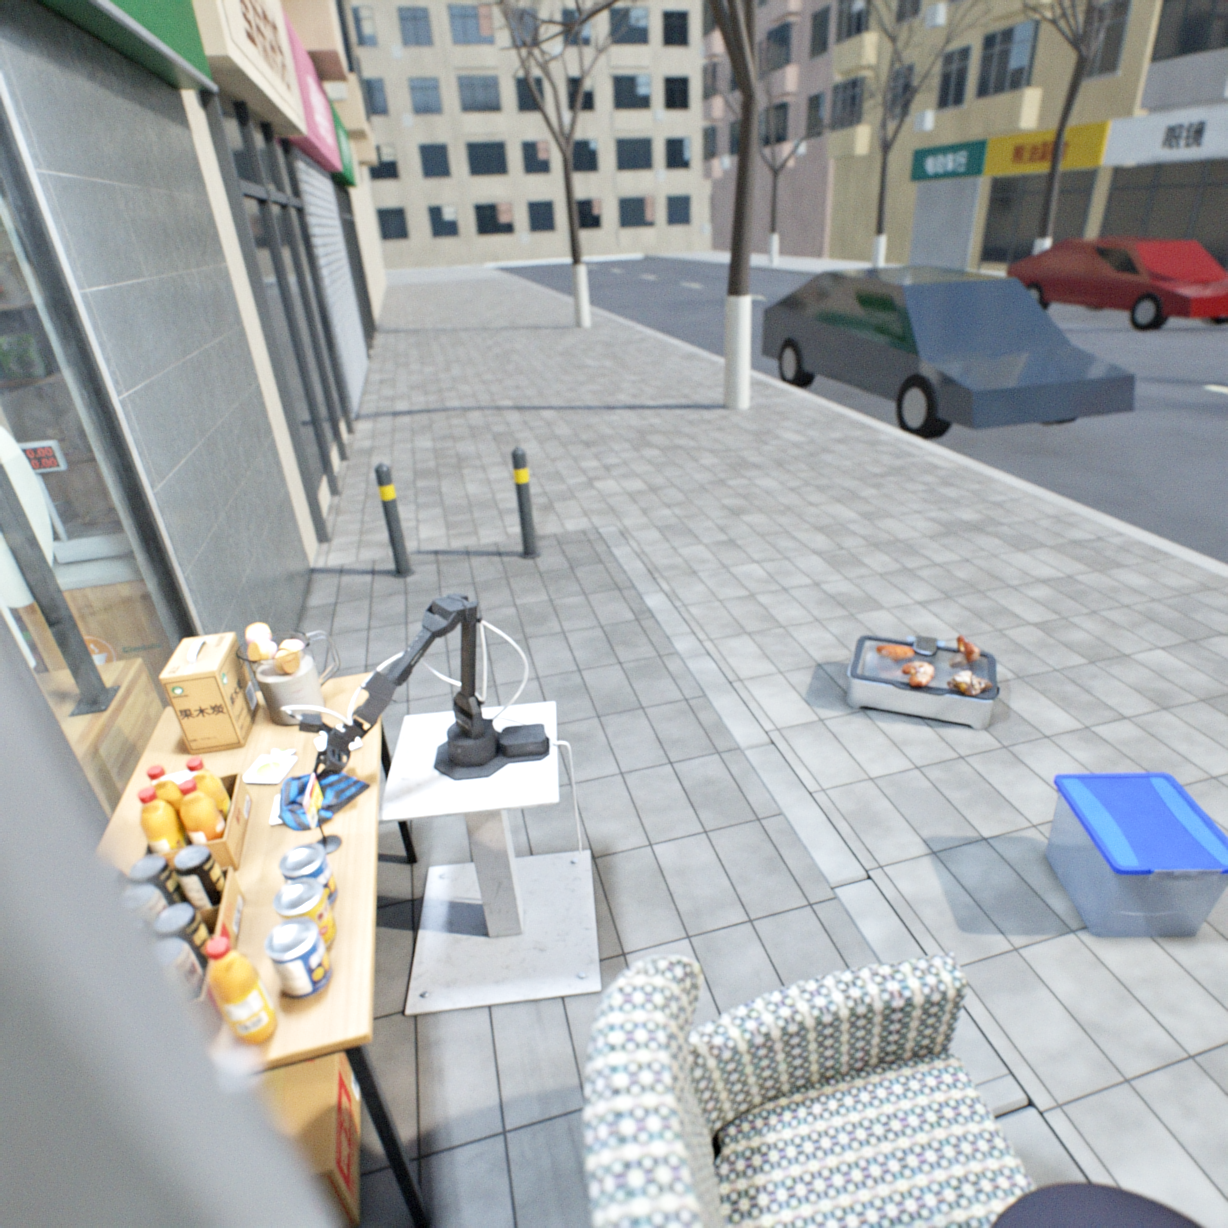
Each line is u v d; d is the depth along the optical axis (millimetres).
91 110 2384
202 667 1830
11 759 141
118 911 170
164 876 1346
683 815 2697
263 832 1655
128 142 2685
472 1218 1621
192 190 3439
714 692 3379
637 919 2305
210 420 3129
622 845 2582
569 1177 1684
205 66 3429
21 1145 161
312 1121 1576
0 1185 165
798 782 2824
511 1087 1868
